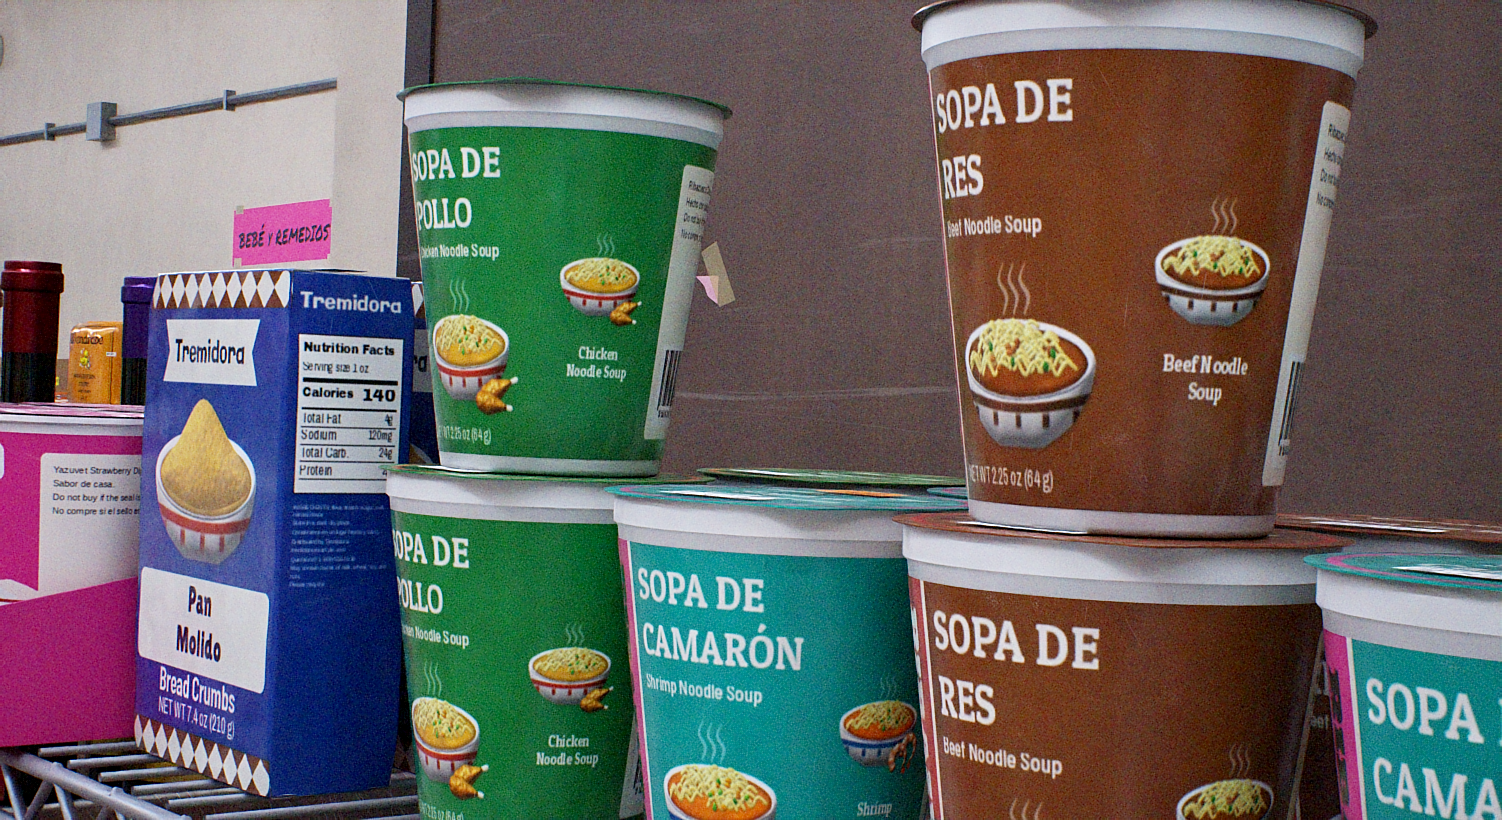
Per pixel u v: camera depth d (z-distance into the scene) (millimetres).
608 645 592
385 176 1911
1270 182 422
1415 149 1099
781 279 1485
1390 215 1109
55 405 957
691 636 509
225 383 694
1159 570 415
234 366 689
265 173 5401
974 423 446
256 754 670
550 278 587
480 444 598
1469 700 345
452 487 585
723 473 669
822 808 508
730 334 1526
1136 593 416
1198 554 415
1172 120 415
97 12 6256
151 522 739
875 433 1406
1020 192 427
